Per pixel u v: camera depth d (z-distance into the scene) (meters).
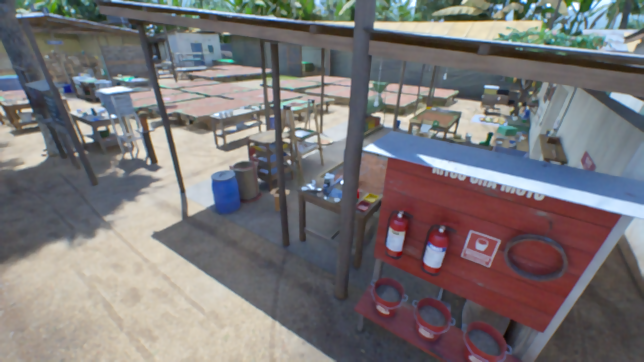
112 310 2.813
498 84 13.866
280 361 2.421
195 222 4.182
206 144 7.203
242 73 17.837
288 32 2.130
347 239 2.610
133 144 6.882
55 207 4.419
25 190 4.856
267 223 4.211
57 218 4.162
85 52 19.409
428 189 2.040
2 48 16.074
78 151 4.761
